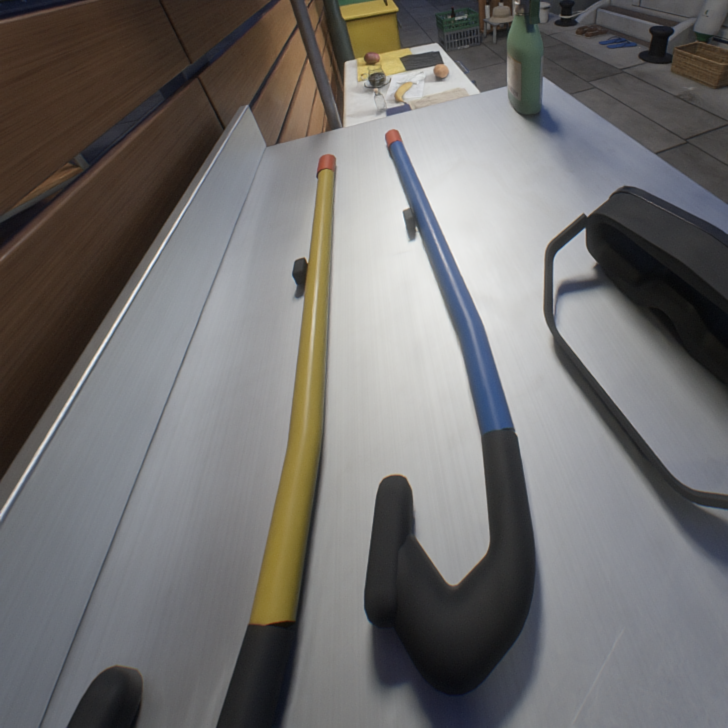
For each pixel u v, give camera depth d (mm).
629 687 139
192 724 141
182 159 375
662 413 212
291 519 175
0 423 176
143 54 349
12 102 216
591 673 142
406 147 503
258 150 511
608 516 178
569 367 238
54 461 169
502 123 535
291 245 361
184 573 176
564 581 162
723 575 159
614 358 240
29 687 143
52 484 166
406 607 148
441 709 139
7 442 177
